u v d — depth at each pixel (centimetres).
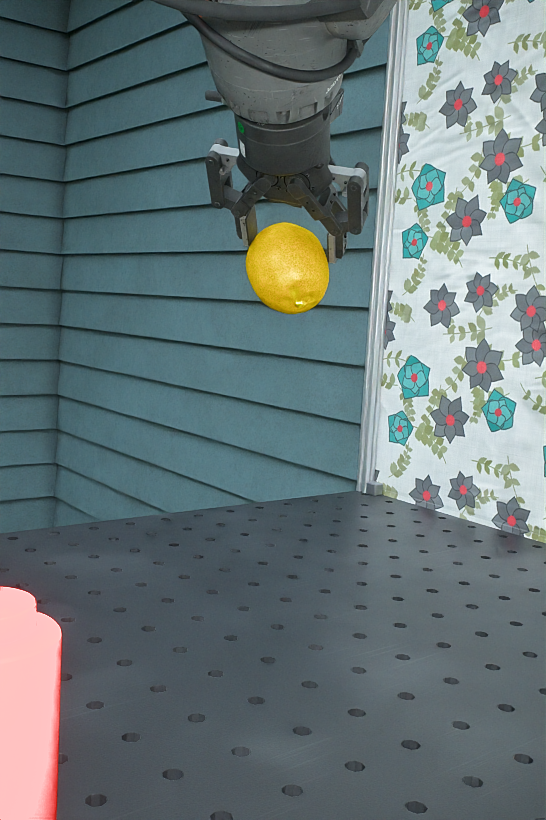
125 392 221.4
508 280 112.4
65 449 251.2
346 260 154.9
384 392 130.8
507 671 69.1
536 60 108.2
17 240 241.2
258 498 176.6
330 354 158.0
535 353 109.5
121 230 220.8
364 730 58.1
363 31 54.5
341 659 69.5
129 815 47.1
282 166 67.5
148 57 207.7
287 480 169.7
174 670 65.7
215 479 189.0
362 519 115.8
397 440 129.0
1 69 232.9
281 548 99.9
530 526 110.8
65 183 248.3
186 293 196.2
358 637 75.4
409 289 126.2
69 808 47.4
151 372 209.9
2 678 29.1
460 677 67.4
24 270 243.7
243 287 179.0
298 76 57.6
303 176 71.0
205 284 190.3
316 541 103.7
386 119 126.5
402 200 126.8
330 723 58.8
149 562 91.8
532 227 109.3
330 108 73.7
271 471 173.9
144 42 209.9
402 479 128.4
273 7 45.8
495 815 49.1
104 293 230.1
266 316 173.8
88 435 238.2
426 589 88.2
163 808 47.9
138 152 212.5
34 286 245.7
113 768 51.6
